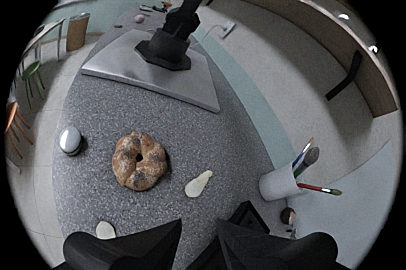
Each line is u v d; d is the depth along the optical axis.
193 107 0.328
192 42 0.660
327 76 0.239
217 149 0.301
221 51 0.599
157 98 0.273
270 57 0.398
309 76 0.294
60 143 0.097
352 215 0.138
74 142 0.115
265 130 0.460
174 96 0.299
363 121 0.150
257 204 0.286
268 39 0.382
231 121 0.400
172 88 0.291
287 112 0.384
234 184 0.277
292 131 0.374
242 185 0.289
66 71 0.765
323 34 0.150
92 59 0.184
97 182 0.131
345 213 0.169
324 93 0.263
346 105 0.201
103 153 0.155
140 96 0.247
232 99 0.492
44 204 0.260
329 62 0.215
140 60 0.278
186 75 0.358
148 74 0.268
